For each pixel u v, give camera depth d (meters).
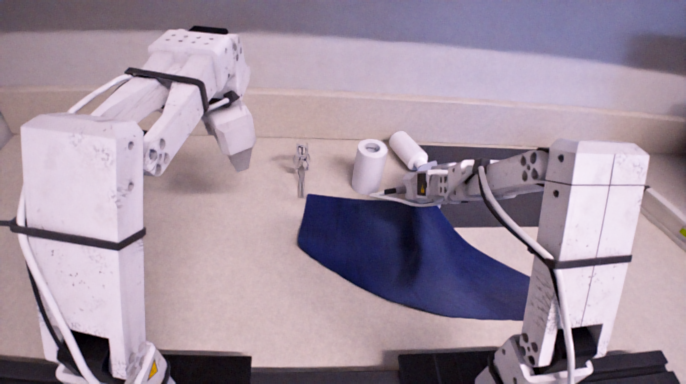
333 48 0.559
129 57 0.537
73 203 0.163
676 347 0.412
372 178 0.537
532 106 0.642
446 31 0.553
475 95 0.637
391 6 0.521
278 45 0.548
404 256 0.479
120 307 0.175
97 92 0.217
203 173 0.561
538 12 0.539
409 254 0.482
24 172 0.161
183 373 0.307
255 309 0.408
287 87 0.599
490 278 0.465
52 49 0.512
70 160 0.158
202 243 0.466
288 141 0.641
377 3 0.517
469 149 0.671
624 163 0.191
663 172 0.695
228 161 0.587
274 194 0.543
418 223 0.469
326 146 0.640
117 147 0.157
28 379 0.289
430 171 0.382
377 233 0.504
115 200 0.162
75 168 0.159
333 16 0.525
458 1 0.522
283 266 0.453
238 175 0.565
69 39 0.506
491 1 0.524
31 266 0.166
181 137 0.217
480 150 0.672
